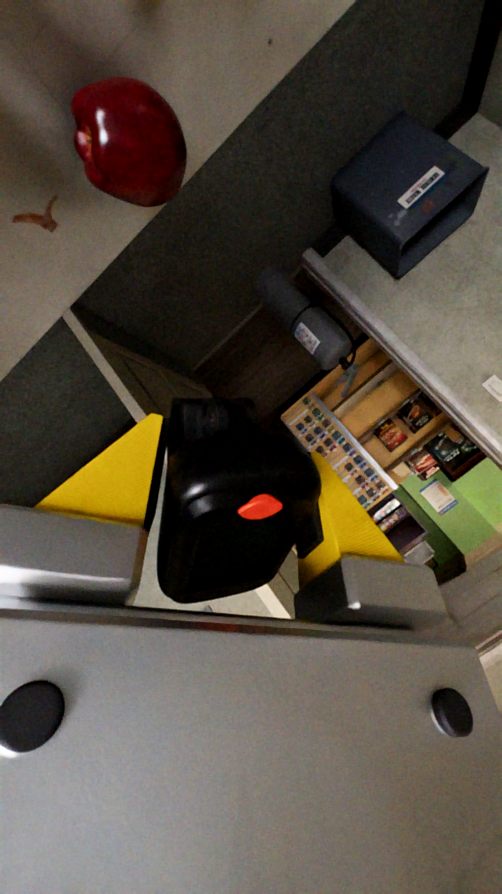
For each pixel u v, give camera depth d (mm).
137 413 1177
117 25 243
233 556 86
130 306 1582
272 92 1245
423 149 1607
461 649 62
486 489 5092
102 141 240
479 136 1832
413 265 1831
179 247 1501
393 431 3415
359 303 1915
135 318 1652
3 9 210
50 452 2029
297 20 306
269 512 72
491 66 1645
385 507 5118
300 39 319
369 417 3885
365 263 1939
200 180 1332
